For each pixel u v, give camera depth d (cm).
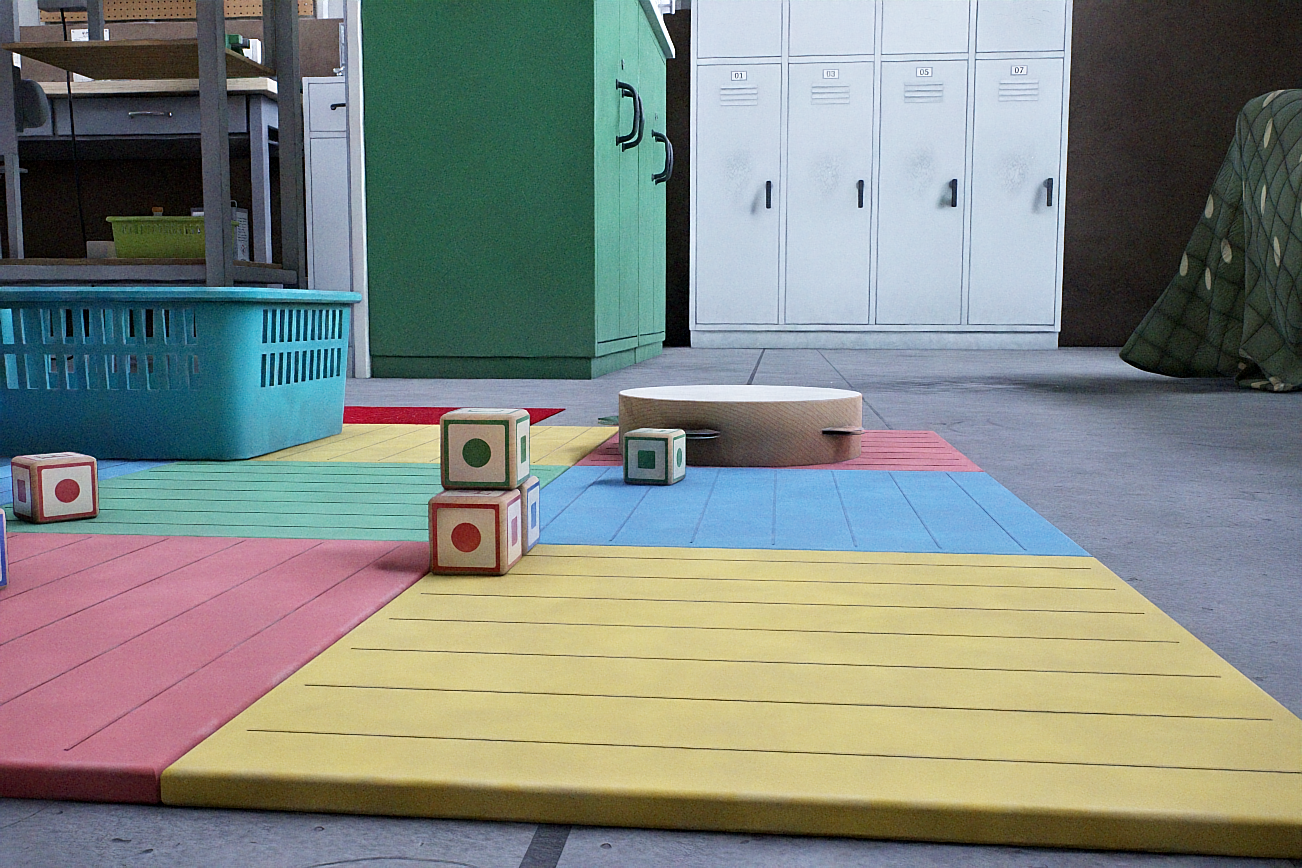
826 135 391.1
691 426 88.8
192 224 269.7
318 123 405.4
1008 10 381.1
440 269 218.8
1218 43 414.9
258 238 396.3
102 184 463.1
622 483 79.8
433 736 32.2
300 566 53.7
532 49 212.9
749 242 397.3
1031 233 387.4
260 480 80.9
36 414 91.9
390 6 214.8
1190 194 421.0
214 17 237.7
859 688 36.5
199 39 238.5
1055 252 387.2
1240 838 27.3
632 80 265.3
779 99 391.5
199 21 238.1
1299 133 174.0
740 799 28.5
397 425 119.9
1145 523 70.8
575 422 134.3
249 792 29.8
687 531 62.4
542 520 65.6
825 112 390.4
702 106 394.4
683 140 437.8
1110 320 428.3
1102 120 421.6
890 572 52.7
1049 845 27.8
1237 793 28.6
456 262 218.3
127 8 466.5
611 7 231.7
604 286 227.3
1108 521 71.4
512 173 215.6
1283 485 86.4
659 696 35.6
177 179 459.7
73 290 88.9
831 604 46.8
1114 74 419.6
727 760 30.6
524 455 55.0
